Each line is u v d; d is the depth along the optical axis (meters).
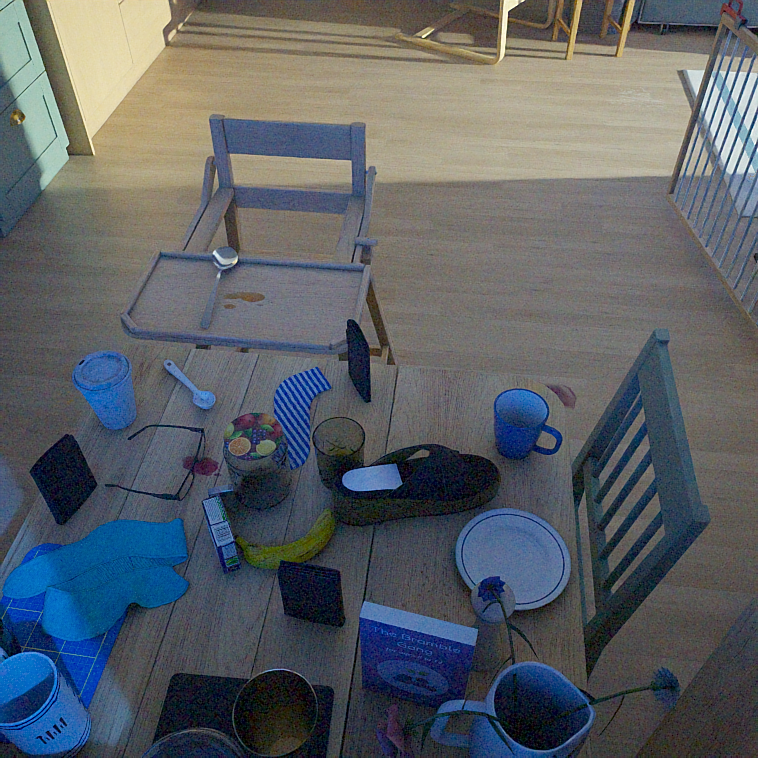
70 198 3.121
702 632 1.775
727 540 1.951
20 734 0.799
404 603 1.029
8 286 2.710
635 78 3.905
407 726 0.690
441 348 2.469
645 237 2.905
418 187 3.168
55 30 2.976
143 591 1.038
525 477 1.179
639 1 4.199
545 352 2.453
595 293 2.666
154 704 0.934
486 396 1.302
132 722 0.919
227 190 1.802
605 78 3.906
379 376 1.337
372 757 0.890
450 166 3.288
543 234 2.922
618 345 2.475
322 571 0.924
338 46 4.216
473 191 3.143
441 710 0.778
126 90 3.789
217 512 1.050
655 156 3.340
